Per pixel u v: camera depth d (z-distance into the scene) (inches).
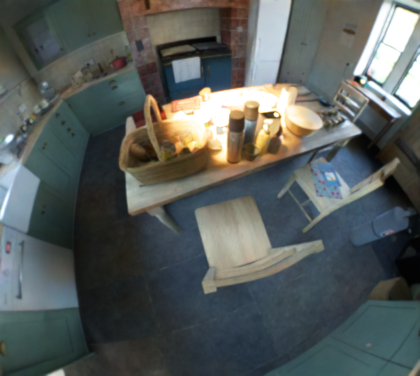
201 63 76.25
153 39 70.29
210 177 30.82
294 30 72.72
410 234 44.82
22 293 18.69
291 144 35.58
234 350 33.96
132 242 52.94
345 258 46.68
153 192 29.31
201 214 39.89
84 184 67.66
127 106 83.44
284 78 107.88
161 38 71.66
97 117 78.81
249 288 44.73
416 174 48.56
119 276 46.01
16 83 36.18
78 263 47.00
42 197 39.55
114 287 43.76
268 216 57.62
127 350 32.16
